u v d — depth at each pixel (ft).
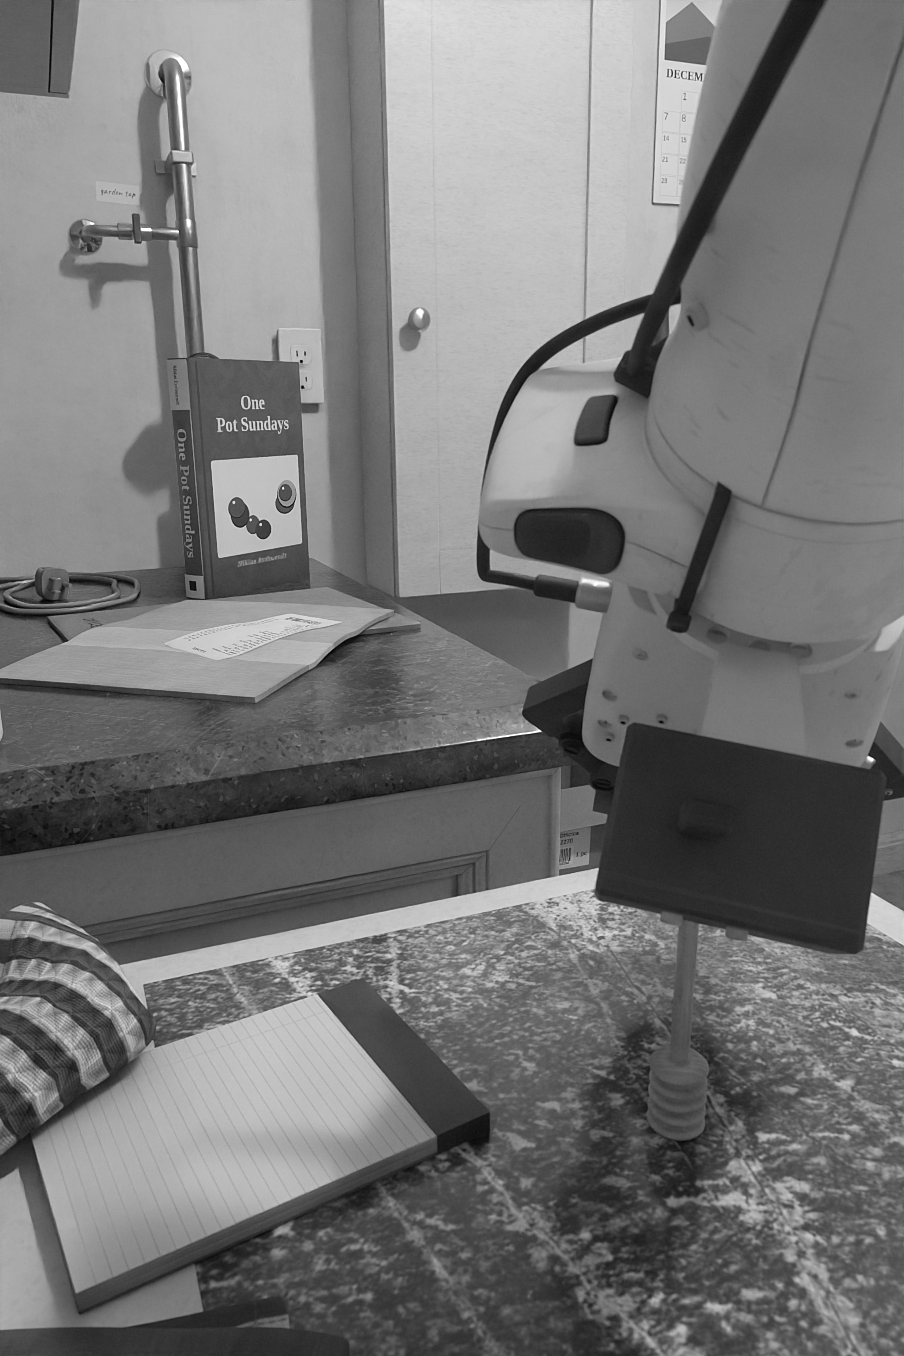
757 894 0.811
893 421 0.703
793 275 0.635
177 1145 1.105
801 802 0.825
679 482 0.833
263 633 2.641
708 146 0.651
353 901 2.103
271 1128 1.129
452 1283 0.959
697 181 0.677
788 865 0.814
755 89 0.508
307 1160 1.081
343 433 5.435
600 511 0.872
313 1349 0.874
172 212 4.858
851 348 0.650
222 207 4.936
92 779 1.794
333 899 2.088
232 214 4.961
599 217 5.096
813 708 1.054
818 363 0.669
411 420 4.984
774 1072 1.255
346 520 5.559
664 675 1.077
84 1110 1.162
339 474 5.481
